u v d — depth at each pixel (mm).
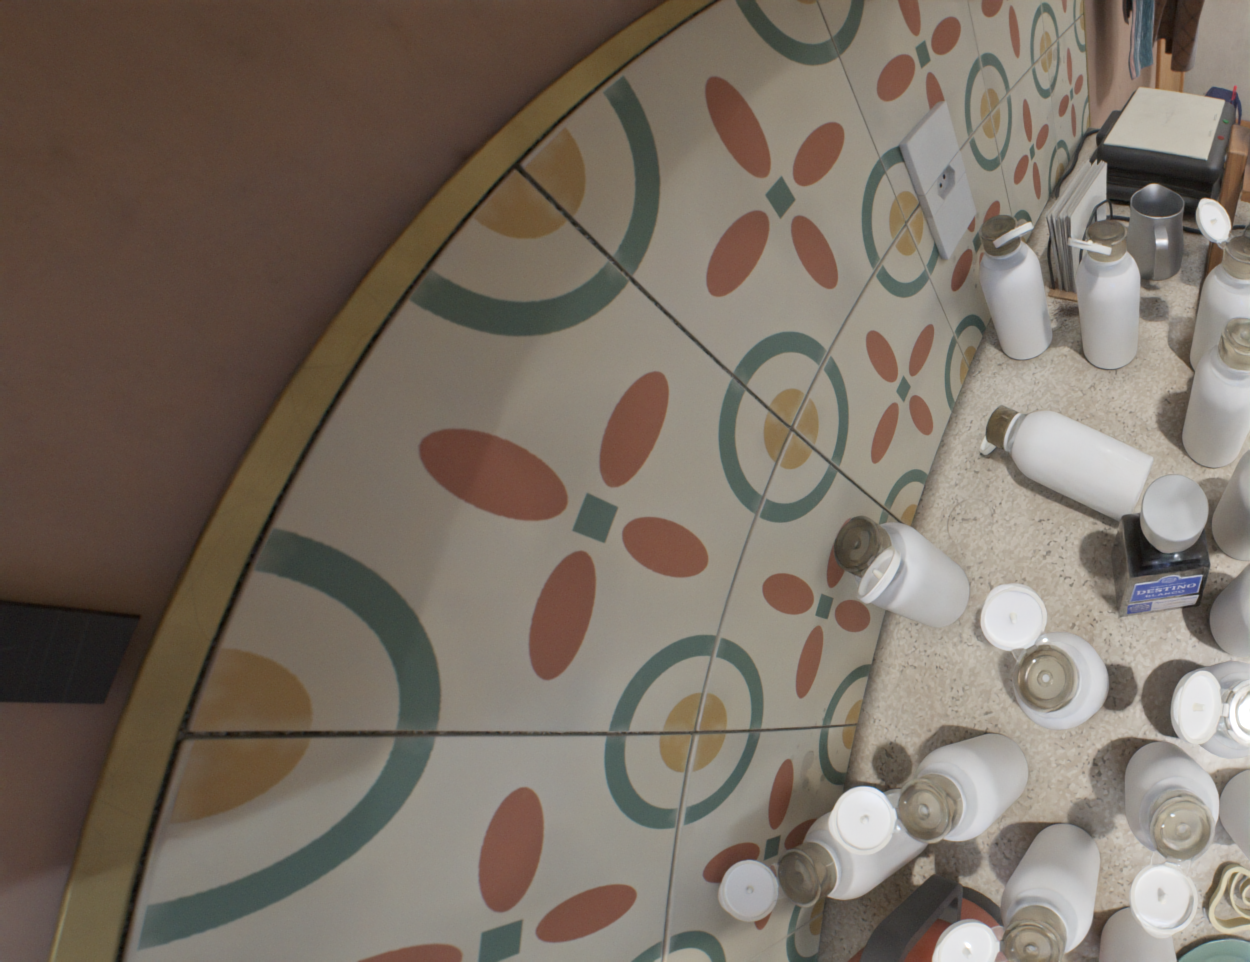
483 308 69
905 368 373
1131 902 201
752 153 158
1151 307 529
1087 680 284
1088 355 491
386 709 51
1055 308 530
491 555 86
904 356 366
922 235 337
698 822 195
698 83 113
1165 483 264
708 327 171
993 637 253
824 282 246
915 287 352
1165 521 258
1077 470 391
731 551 220
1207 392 362
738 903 192
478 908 69
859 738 387
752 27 122
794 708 293
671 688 180
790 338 232
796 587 285
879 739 387
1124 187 561
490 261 67
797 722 297
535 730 103
